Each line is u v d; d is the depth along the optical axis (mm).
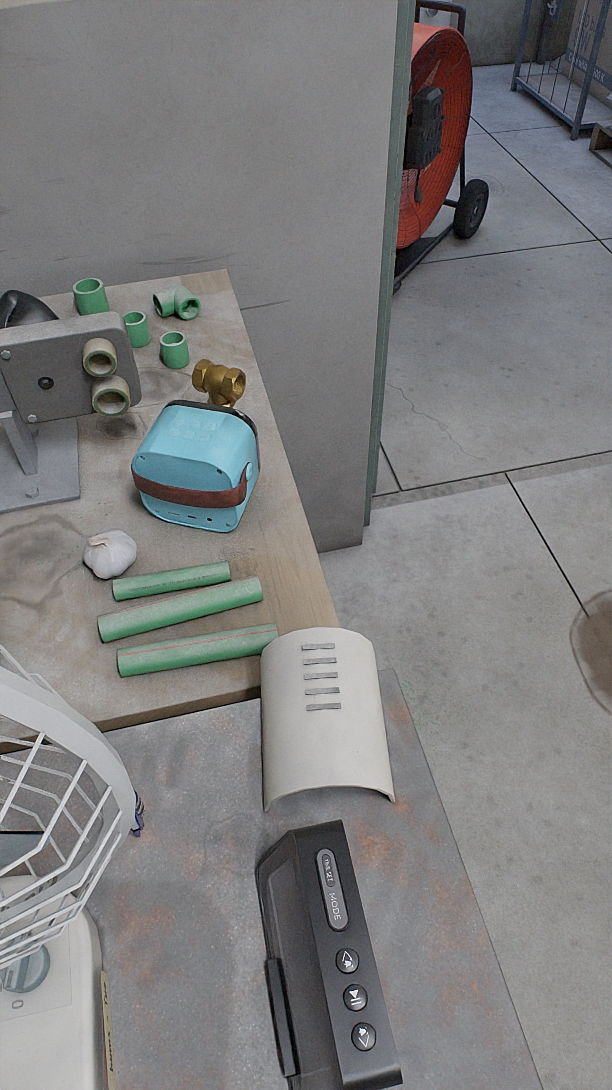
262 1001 413
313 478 1506
